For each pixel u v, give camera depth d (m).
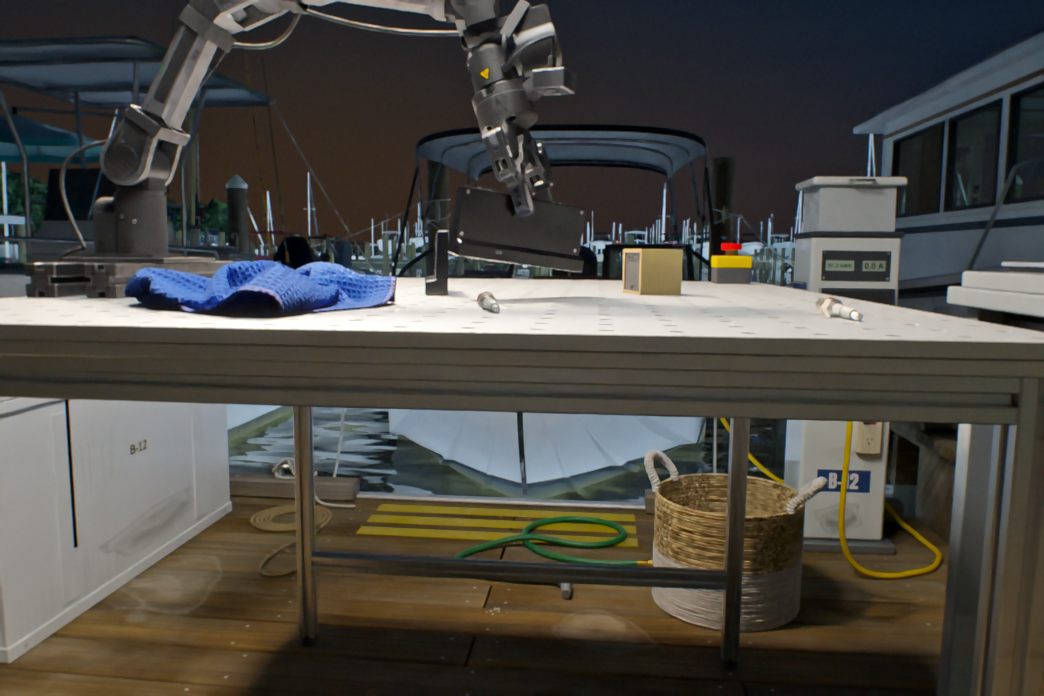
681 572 1.738
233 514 2.760
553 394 0.581
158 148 1.063
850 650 1.836
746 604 1.917
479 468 3.834
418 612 2.024
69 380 0.618
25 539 1.780
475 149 7.150
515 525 2.673
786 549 1.931
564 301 0.937
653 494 2.805
